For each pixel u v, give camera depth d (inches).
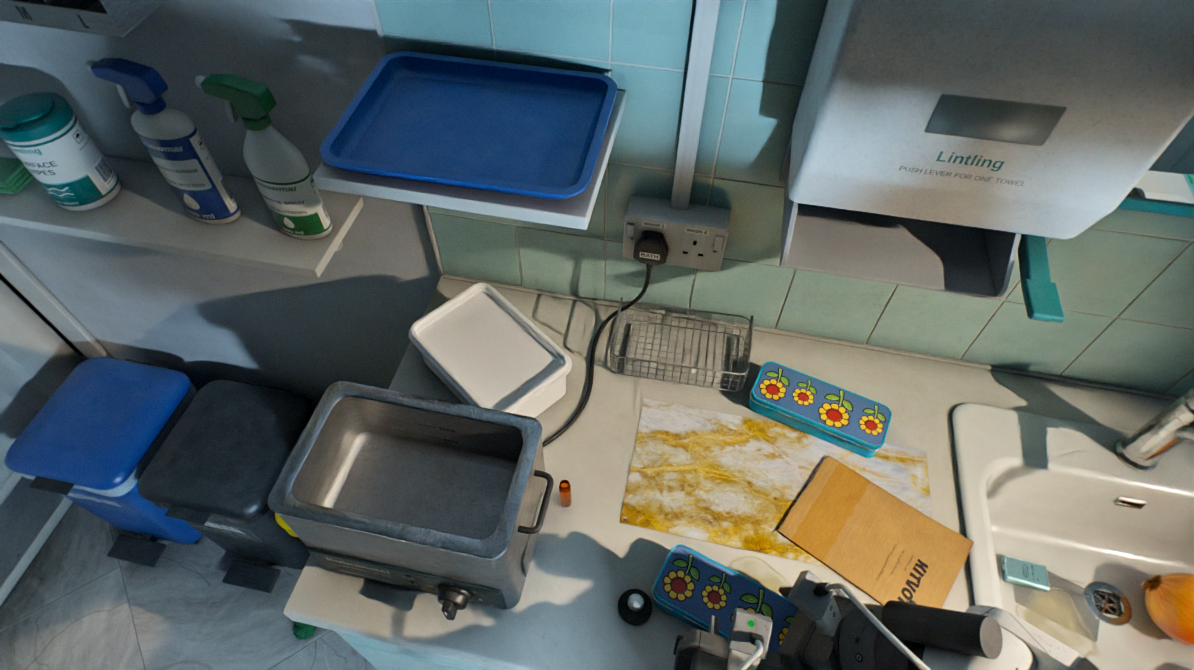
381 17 33.64
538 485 33.96
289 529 56.25
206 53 38.24
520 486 30.17
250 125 35.87
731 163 35.84
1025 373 43.23
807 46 30.21
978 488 38.37
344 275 51.80
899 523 37.30
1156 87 21.91
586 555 36.44
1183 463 39.33
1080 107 22.87
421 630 34.20
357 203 43.93
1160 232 33.74
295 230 41.19
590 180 29.73
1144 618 39.37
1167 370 40.75
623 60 32.61
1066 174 24.82
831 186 27.69
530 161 30.26
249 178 45.34
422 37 33.99
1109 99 22.48
